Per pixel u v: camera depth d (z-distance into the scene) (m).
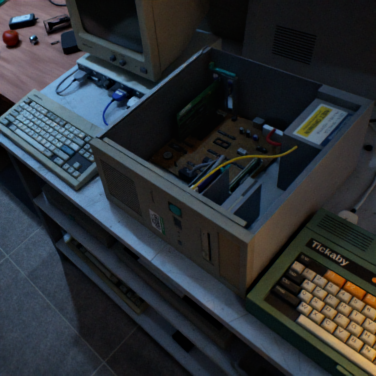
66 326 1.602
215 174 0.825
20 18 1.801
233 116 1.095
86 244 1.324
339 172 0.855
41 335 1.601
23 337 1.613
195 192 0.754
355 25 0.988
